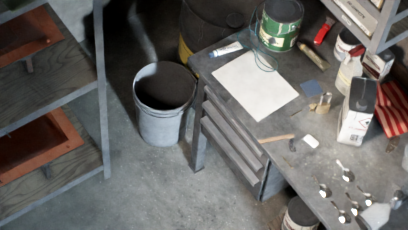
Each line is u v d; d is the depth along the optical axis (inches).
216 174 166.90
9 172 149.56
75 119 164.87
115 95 175.92
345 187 127.12
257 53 140.20
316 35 143.64
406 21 123.89
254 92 135.66
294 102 135.38
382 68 134.68
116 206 161.37
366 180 128.05
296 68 139.30
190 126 172.85
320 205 125.09
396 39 122.95
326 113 134.60
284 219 154.32
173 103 173.37
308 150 130.42
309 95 136.30
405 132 133.57
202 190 164.66
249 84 136.48
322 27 144.45
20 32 137.04
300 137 131.68
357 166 129.37
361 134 128.30
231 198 164.09
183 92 168.31
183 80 165.71
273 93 135.80
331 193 126.14
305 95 136.31
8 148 158.13
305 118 133.77
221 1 155.40
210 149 170.07
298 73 138.74
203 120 147.53
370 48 122.20
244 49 140.79
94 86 137.65
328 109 133.93
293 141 130.41
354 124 126.49
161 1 190.51
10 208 152.90
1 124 130.63
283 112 134.13
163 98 172.83
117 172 165.61
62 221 158.72
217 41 154.49
